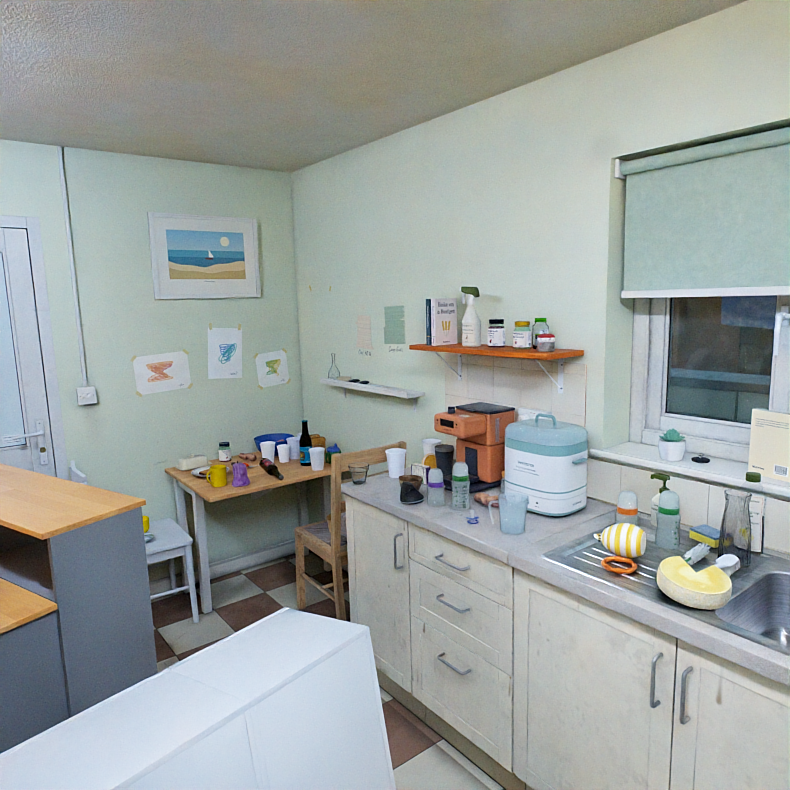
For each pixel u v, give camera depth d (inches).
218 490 117.60
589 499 87.94
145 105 93.87
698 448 81.96
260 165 137.25
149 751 45.95
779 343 71.37
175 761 45.75
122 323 126.57
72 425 122.89
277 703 53.02
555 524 78.76
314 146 121.66
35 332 117.12
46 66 77.66
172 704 52.55
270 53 75.52
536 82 87.63
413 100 95.00
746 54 65.86
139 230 126.60
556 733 69.15
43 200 115.54
